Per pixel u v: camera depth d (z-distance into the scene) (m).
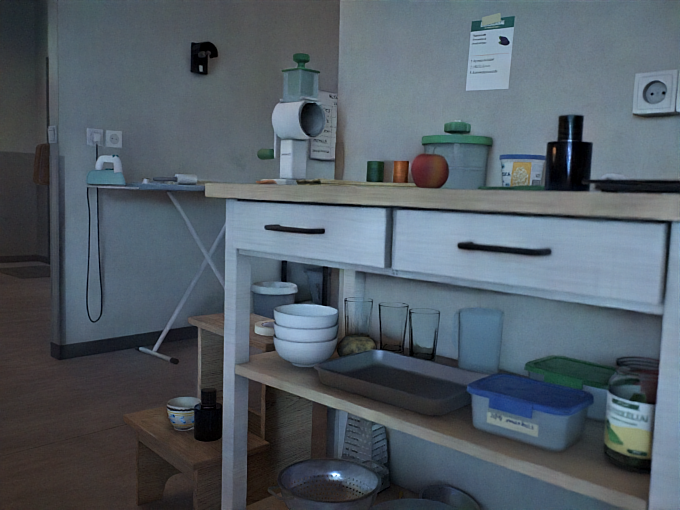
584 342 1.293
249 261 1.392
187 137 3.642
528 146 1.355
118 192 3.375
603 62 1.242
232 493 1.416
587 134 1.269
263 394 1.631
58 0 3.073
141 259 3.504
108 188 3.255
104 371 3.061
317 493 1.492
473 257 0.957
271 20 3.995
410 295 1.586
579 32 1.271
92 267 3.310
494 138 1.409
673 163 1.165
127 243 3.437
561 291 0.867
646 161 1.197
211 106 3.738
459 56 1.459
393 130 1.598
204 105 3.703
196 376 3.029
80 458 2.084
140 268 3.504
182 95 3.596
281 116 1.437
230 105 3.832
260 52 3.956
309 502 1.309
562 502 1.341
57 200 3.164
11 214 6.984
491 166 1.417
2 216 6.920
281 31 4.059
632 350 1.230
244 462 1.432
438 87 1.502
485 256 0.943
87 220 3.269
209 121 3.737
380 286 1.650
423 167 1.049
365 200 1.078
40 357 3.269
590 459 0.941
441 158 1.056
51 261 3.244
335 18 4.384
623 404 0.903
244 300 1.392
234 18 3.798
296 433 1.701
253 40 3.910
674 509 0.793
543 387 1.056
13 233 7.015
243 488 1.436
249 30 3.883
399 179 1.469
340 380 1.221
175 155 3.597
